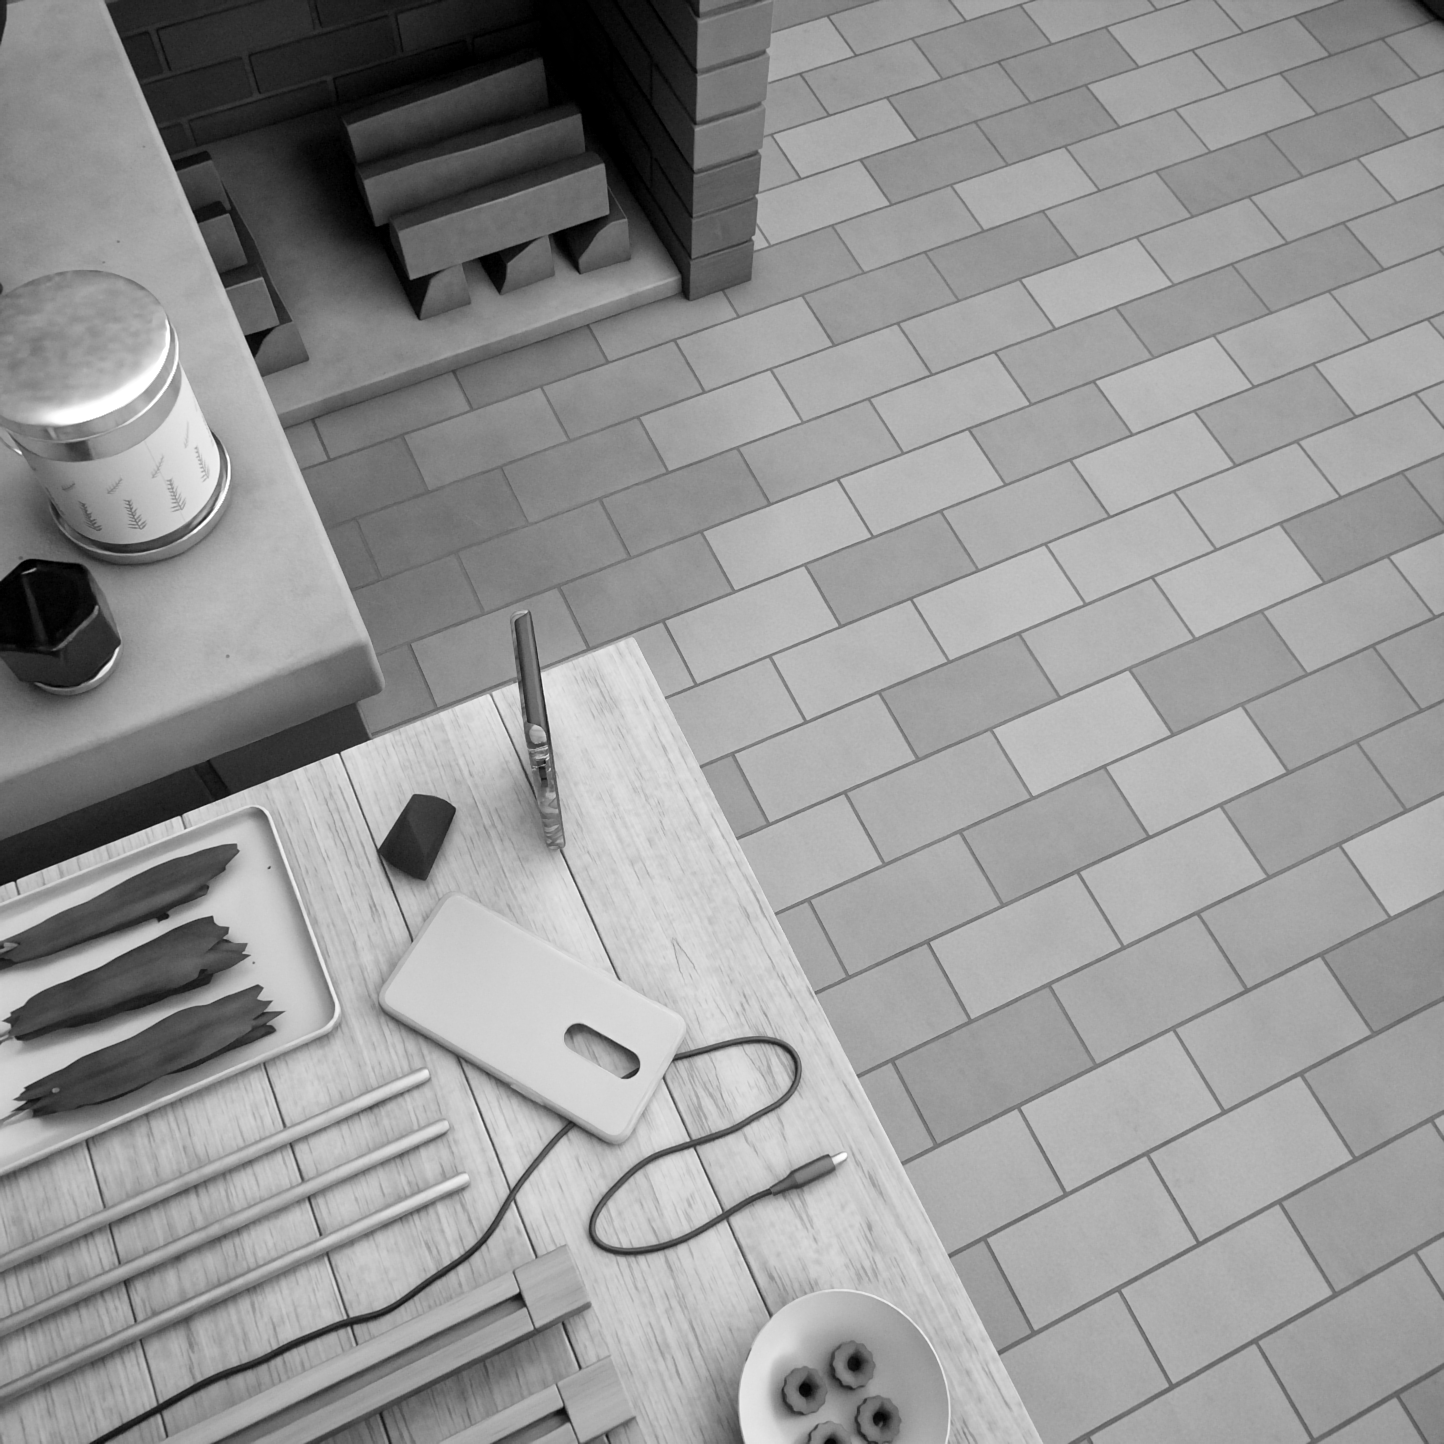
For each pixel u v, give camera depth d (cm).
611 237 208.8
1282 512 201.5
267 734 90.1
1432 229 226.2
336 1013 79.9
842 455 203.9
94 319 78.8
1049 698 187.5
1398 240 225.0
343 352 205.1
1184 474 204.0
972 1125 163.0
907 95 236.5
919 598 193.7
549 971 81.4
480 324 208.1
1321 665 190.8
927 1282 75.6
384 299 209.7
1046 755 183.8
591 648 189.0
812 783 181.2
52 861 92.3
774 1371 72.9
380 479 200.0
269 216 216.2
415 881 84.7
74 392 76.7
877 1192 77.6
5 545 88.3
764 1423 71.6
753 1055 80.7
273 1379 72.8
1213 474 204.1
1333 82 240.5
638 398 207.4
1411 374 213.1
